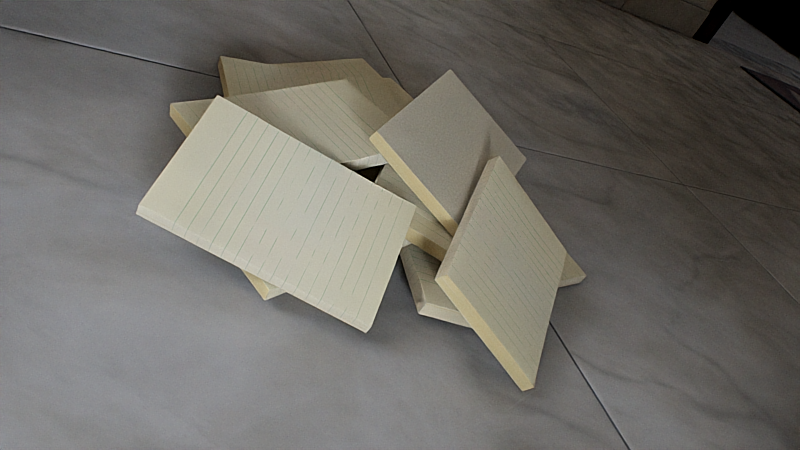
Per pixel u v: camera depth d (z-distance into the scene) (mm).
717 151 1162
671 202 885
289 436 371
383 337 462
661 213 842
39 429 316
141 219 449
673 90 1363
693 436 525
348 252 447
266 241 429
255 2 804
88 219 429
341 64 715
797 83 2145
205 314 411
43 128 476
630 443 487
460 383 460
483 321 453
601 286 641
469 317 455
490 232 503
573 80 1119
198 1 740
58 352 350
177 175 427
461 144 559
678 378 577
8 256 382
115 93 544
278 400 386
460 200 517
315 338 434
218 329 406
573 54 1246
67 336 360
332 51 791
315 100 560
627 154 955
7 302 360
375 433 397
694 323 663
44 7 597
